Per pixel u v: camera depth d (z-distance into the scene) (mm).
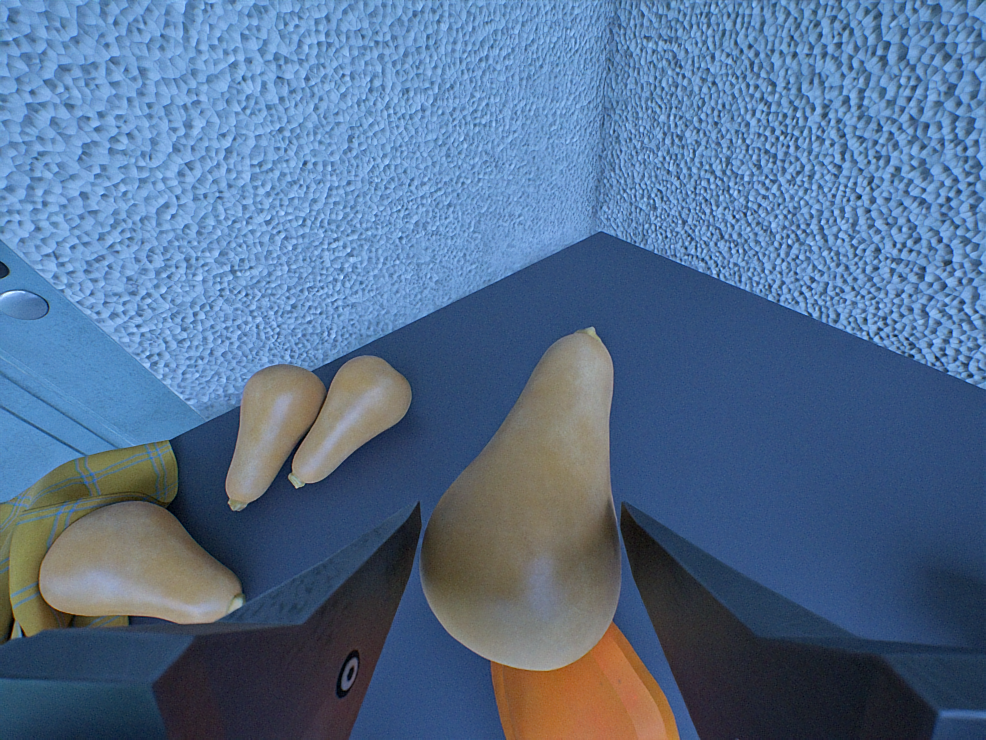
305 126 335
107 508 234
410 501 283
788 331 370
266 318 408
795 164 376
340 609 75
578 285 463
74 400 520
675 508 259
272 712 58
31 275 429
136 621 242
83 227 288
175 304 351
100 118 263
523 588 90
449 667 209
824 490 258
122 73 258
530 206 540
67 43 238
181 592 220
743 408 312
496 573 91
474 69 393
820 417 298
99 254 302
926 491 250
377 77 347
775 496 258
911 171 314
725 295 420
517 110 447
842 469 267
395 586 99
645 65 447
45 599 212
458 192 461
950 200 304
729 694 66
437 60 368
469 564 94
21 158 252
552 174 532
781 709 55
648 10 416
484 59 393
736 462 279
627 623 216
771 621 62
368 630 85
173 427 622
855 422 292
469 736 189
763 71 361
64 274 296
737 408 312
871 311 383
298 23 296
